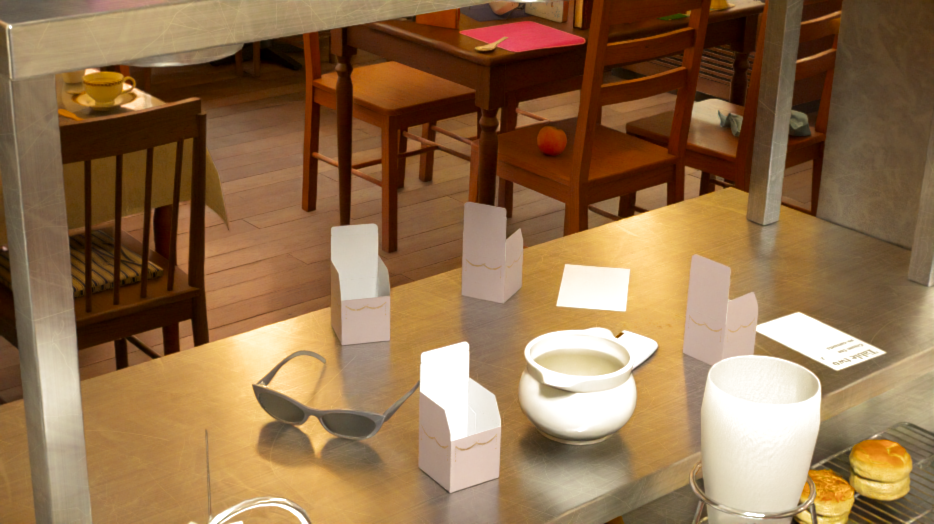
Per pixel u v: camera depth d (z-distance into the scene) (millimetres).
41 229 964
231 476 1294
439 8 1099
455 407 1315
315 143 4844
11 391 3733
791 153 4270
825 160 1890
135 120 2937
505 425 1389
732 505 1252
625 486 1296
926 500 1631
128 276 3219
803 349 1554
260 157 5439
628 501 1304
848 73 1832
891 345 1569
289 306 4247
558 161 4053
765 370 1291
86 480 1047
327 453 1334
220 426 1374
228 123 5806
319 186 5170
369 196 5090
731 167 4159
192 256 3188
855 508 1612
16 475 1287
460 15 4312
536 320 1605
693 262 1499
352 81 4728
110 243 3366
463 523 1234
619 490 1292
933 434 1737
